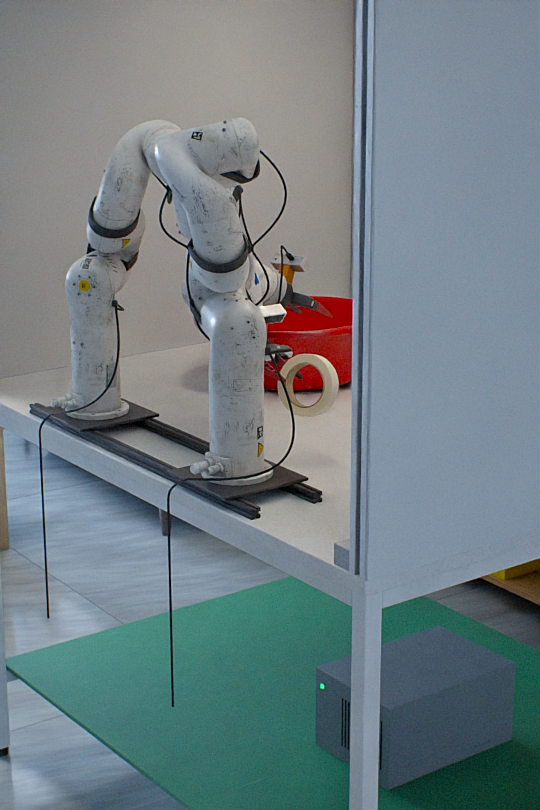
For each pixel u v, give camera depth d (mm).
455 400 2332
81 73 3368
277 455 2891
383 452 2267
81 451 2977
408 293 2225
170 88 3512
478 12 2183
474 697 3104
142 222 3022
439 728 3062
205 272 2570
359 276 2204
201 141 2547
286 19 3660
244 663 3555
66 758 3591
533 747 3174
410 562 2353
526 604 4438
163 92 3504
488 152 2256
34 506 5234
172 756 3143
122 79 3433
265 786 3028
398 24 2102
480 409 2369
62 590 4542
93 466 2969
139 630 3729
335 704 3108
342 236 3914
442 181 2215
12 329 3410
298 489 2661
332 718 3125
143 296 3596
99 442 2943
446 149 2206
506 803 2965
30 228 3380
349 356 3291
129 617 4357
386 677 3094
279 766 3103
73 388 3049
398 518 2316
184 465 2836
